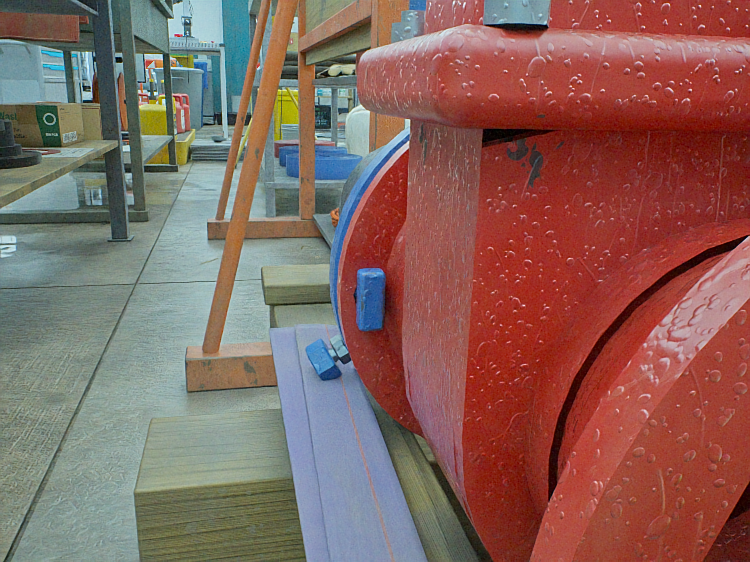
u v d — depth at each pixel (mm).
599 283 273
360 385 551
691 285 228
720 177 271
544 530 171
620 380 164
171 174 3740
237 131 2109
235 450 649
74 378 1122
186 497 592
